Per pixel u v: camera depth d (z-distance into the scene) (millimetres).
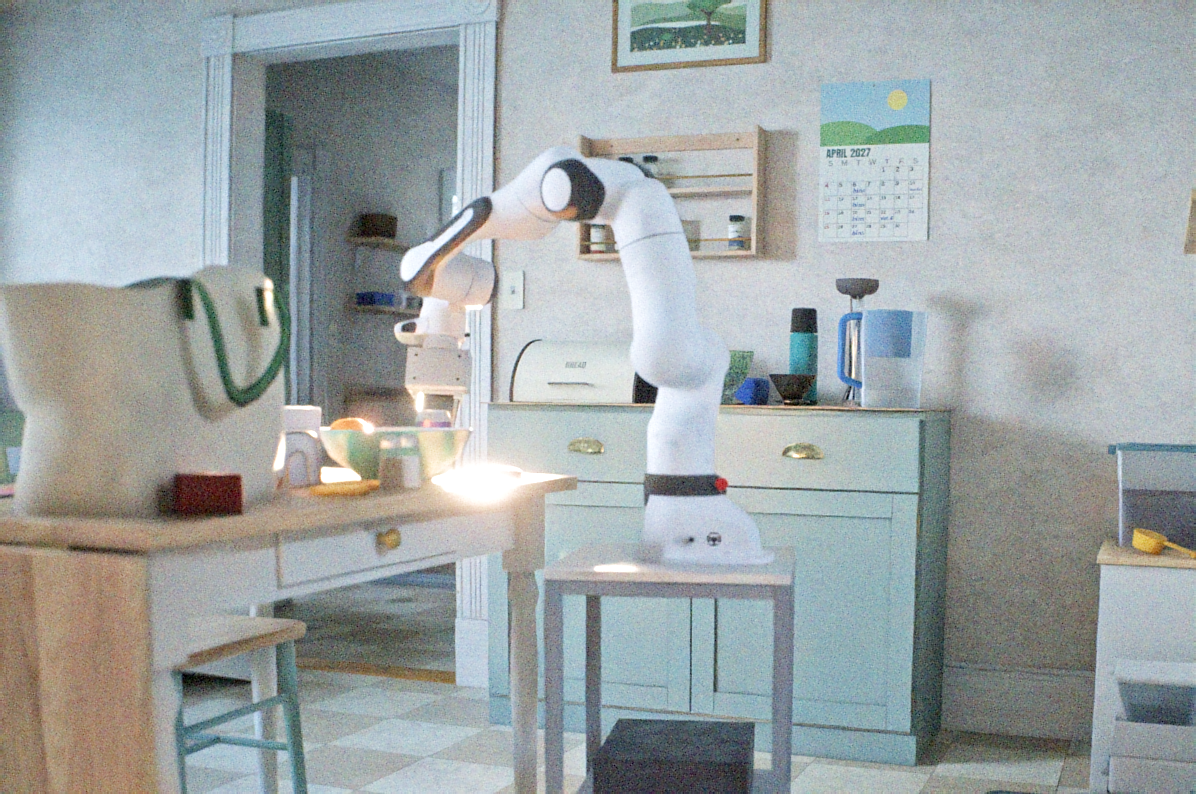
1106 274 3297
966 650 3500
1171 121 3210
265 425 1731
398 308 6752
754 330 3588
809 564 3168
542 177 2084
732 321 3604
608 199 2068
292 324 6374
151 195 4157
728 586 1941
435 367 2409
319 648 4472
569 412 3310
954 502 3471
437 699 3758
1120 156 3256
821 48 3455
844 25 3430
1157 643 2870
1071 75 3271
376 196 6839
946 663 3508
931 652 3298
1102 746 2928
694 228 3610
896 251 3451
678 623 3277
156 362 1492
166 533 1387
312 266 6327
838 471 3118
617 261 3687
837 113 3455
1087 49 3252
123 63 4148
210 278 1637
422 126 7221
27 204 4328
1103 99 3254
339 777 2954
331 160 6432
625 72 3622
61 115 4248
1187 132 3201
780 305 3559
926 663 3233
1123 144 3251
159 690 1457
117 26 4144
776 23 3484
